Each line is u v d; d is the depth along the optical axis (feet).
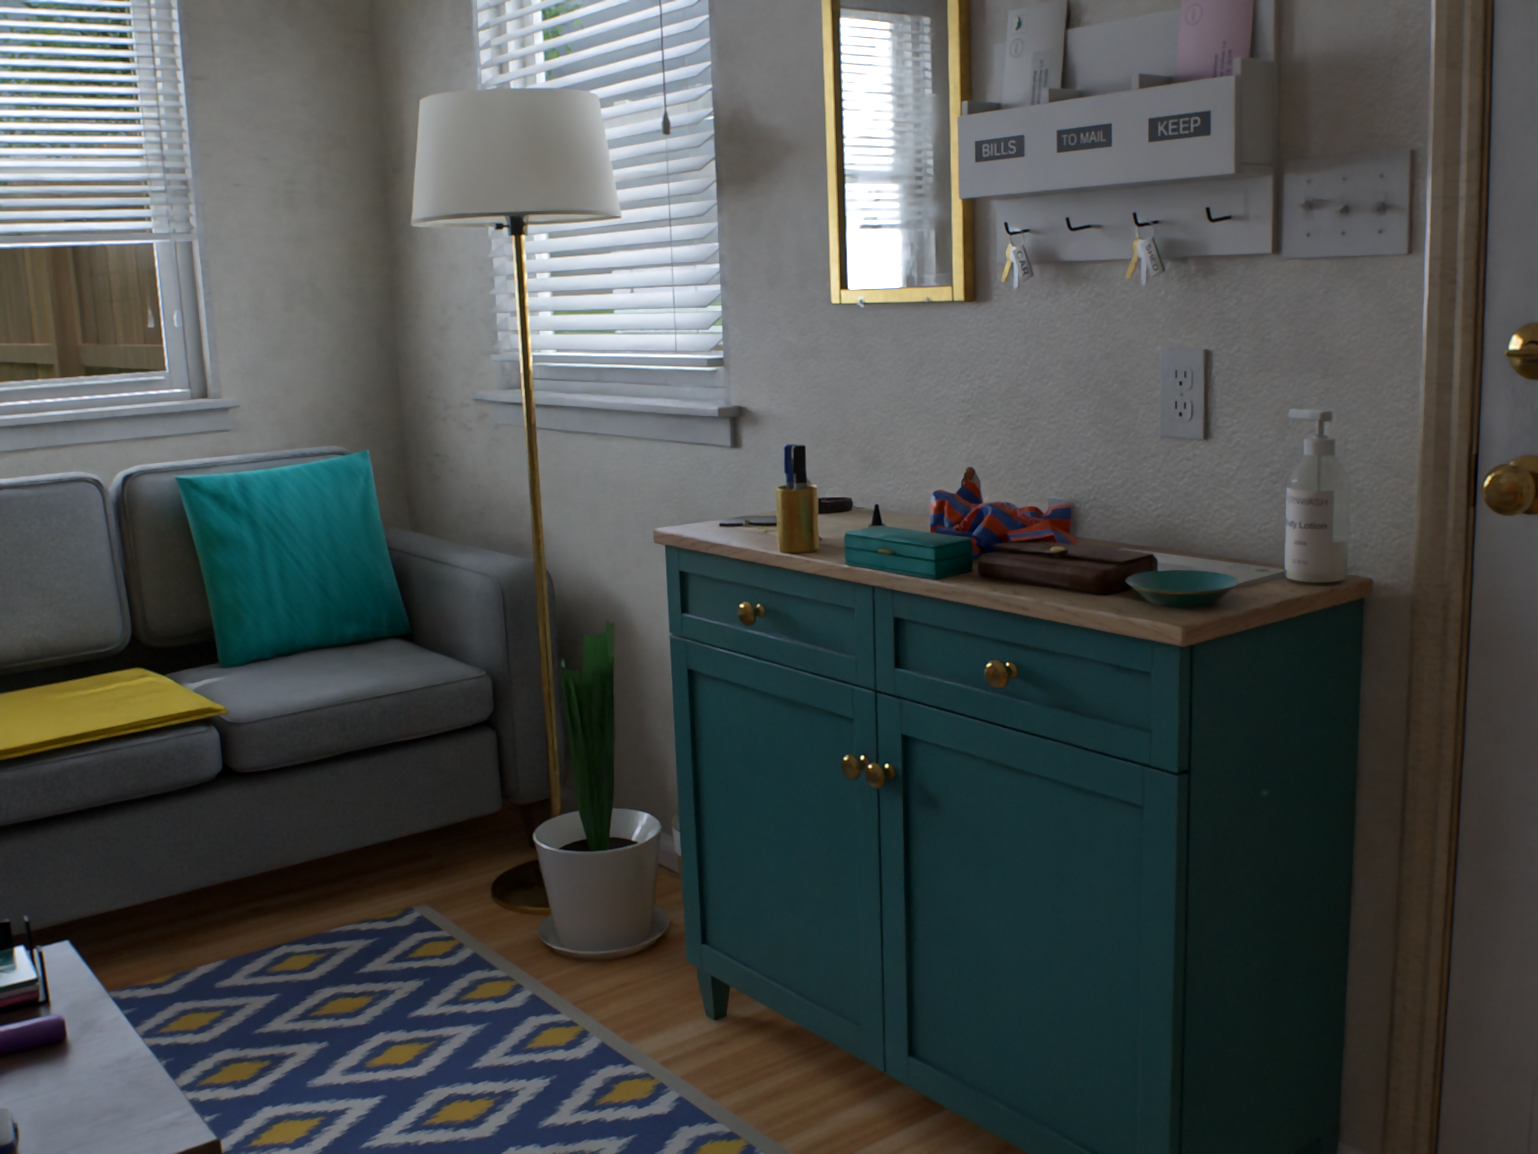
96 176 10.900
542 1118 7.082
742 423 8.823
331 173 11.958
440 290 11.689
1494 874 5.518
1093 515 6.816
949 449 7.491
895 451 7.808
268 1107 7.248
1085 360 6.721
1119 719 5.401
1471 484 5.380
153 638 10.454
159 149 11.416
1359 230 5.559
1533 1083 5.502
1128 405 6.567
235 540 10.275
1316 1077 6.013
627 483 9.921
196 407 11.404
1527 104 5.016
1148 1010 5.451
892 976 6.610
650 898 8.974
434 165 8.640
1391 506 5.644
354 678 9.773
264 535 10.368
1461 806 5.588
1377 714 5.816
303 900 9.847
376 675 9.810
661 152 8.945
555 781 9.753
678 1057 7.647
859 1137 6.854
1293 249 5.791
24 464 10.866
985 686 5.924
